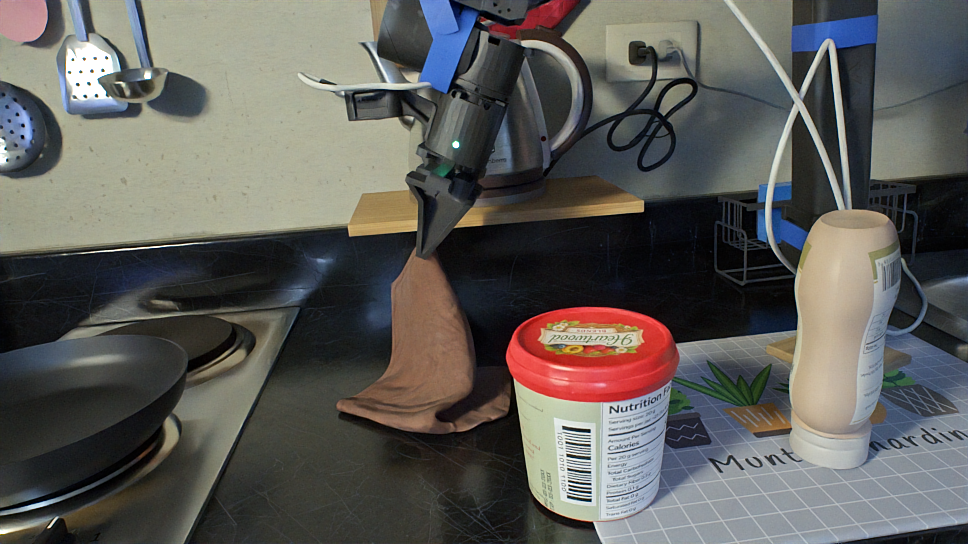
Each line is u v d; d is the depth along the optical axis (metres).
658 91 0.853
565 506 0.422
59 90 0.768
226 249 0.827
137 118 0.788
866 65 0.513
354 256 0.850
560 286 0.888
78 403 0.581
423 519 0.437
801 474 0.455
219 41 0.773
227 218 0.836
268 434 0.556
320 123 0.815
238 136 0.808
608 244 0.887
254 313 0.840
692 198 0.889
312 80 0.516
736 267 0.921
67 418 0.555
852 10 0.500
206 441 0.547
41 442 0.518
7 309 0.817
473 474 0.482
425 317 0.593
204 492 0.473
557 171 0.870
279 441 0.544
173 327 0.762
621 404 0.386
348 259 0.850
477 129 0.525
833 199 0.546
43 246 0.820
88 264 0.812
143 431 0.483
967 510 0.410
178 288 0.835
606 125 0.859
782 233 0.607
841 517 0.411
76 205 0.809
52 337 0.814
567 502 0.420
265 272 0.842
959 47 0.884
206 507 0.464
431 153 0.531
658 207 0.880
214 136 0.804
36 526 0.451
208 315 0.844
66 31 0.750
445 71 0.509
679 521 0.416
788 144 0.897
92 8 0.747
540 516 0.432
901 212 0.926
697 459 0.479
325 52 0.790
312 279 0.853
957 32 0.878
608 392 0.378
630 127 0.863
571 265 0.890
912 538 0.394
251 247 0.830
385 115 0.530
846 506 0.420
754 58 0.855
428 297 0.590
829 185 0.543
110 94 0.716
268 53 0.783
